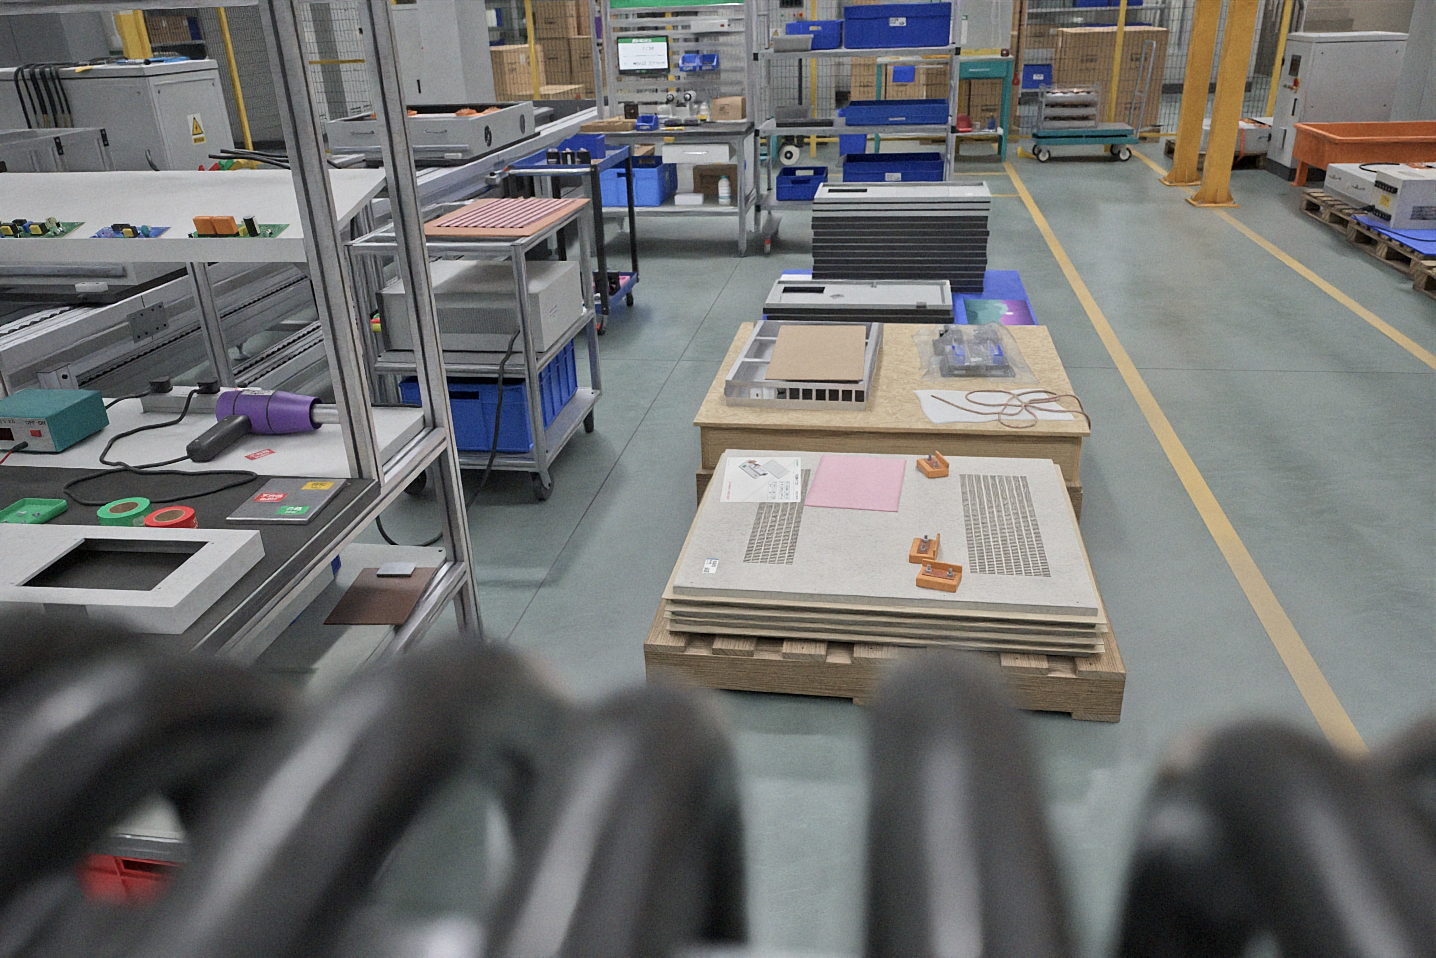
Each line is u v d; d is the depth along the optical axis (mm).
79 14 8293
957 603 2301
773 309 4657
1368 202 6442
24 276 3127
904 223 4922
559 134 6784
